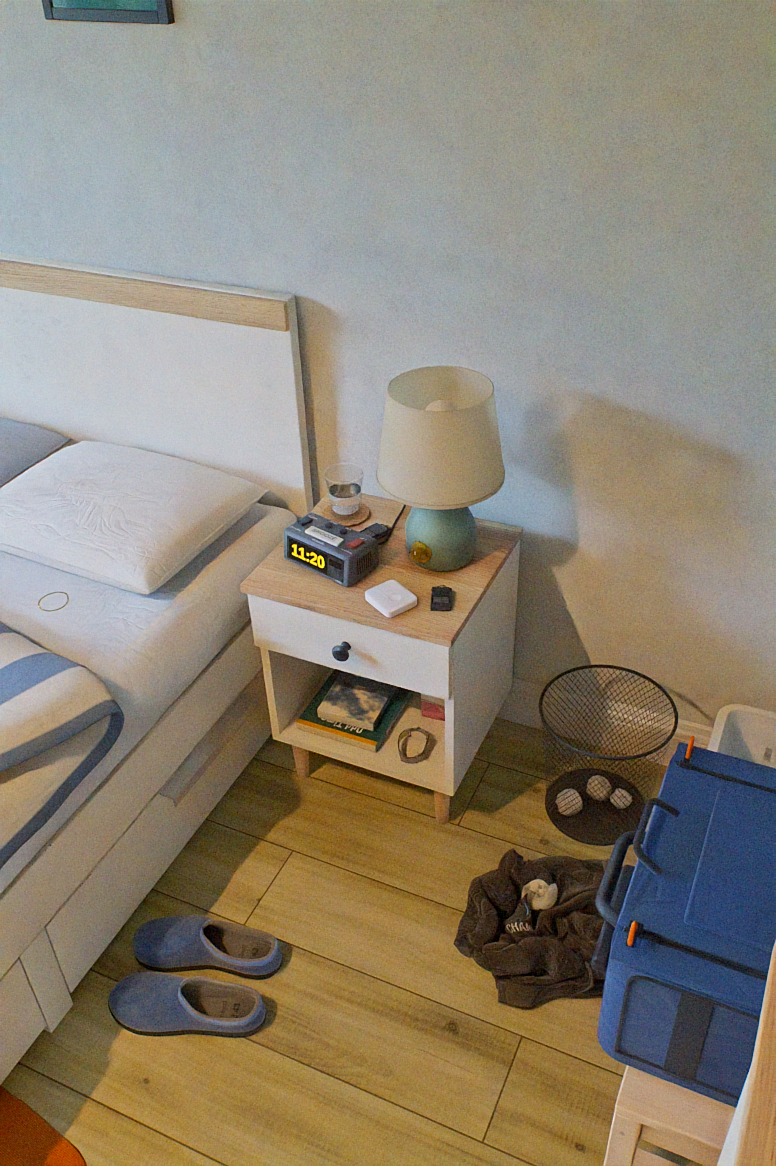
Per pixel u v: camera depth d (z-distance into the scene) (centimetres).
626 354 176.3
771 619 193.4
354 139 175.3
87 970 182.3
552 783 203.1
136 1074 170.2
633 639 209.7
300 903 196.6
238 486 209.9
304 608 183.8
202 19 174.8
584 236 168.0
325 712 212.0
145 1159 159.2
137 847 188.4
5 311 225.6
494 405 172.9
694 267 163.4
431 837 208.7
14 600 194.2
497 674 210.8
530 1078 167.9
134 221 203.9
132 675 177.7
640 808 213.0
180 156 191.3
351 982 182.8
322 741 211.0
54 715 159.2
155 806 190.9
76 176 203.7
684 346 171.2
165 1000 173.2
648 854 125.3
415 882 199.9
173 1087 168.2
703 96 149.4
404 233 181.1
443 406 174.1
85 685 163.8
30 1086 169.0
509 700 231.9
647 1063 122.0
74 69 190.5
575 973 177.2
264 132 181.5
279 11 168.5
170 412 221.7
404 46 163.2
